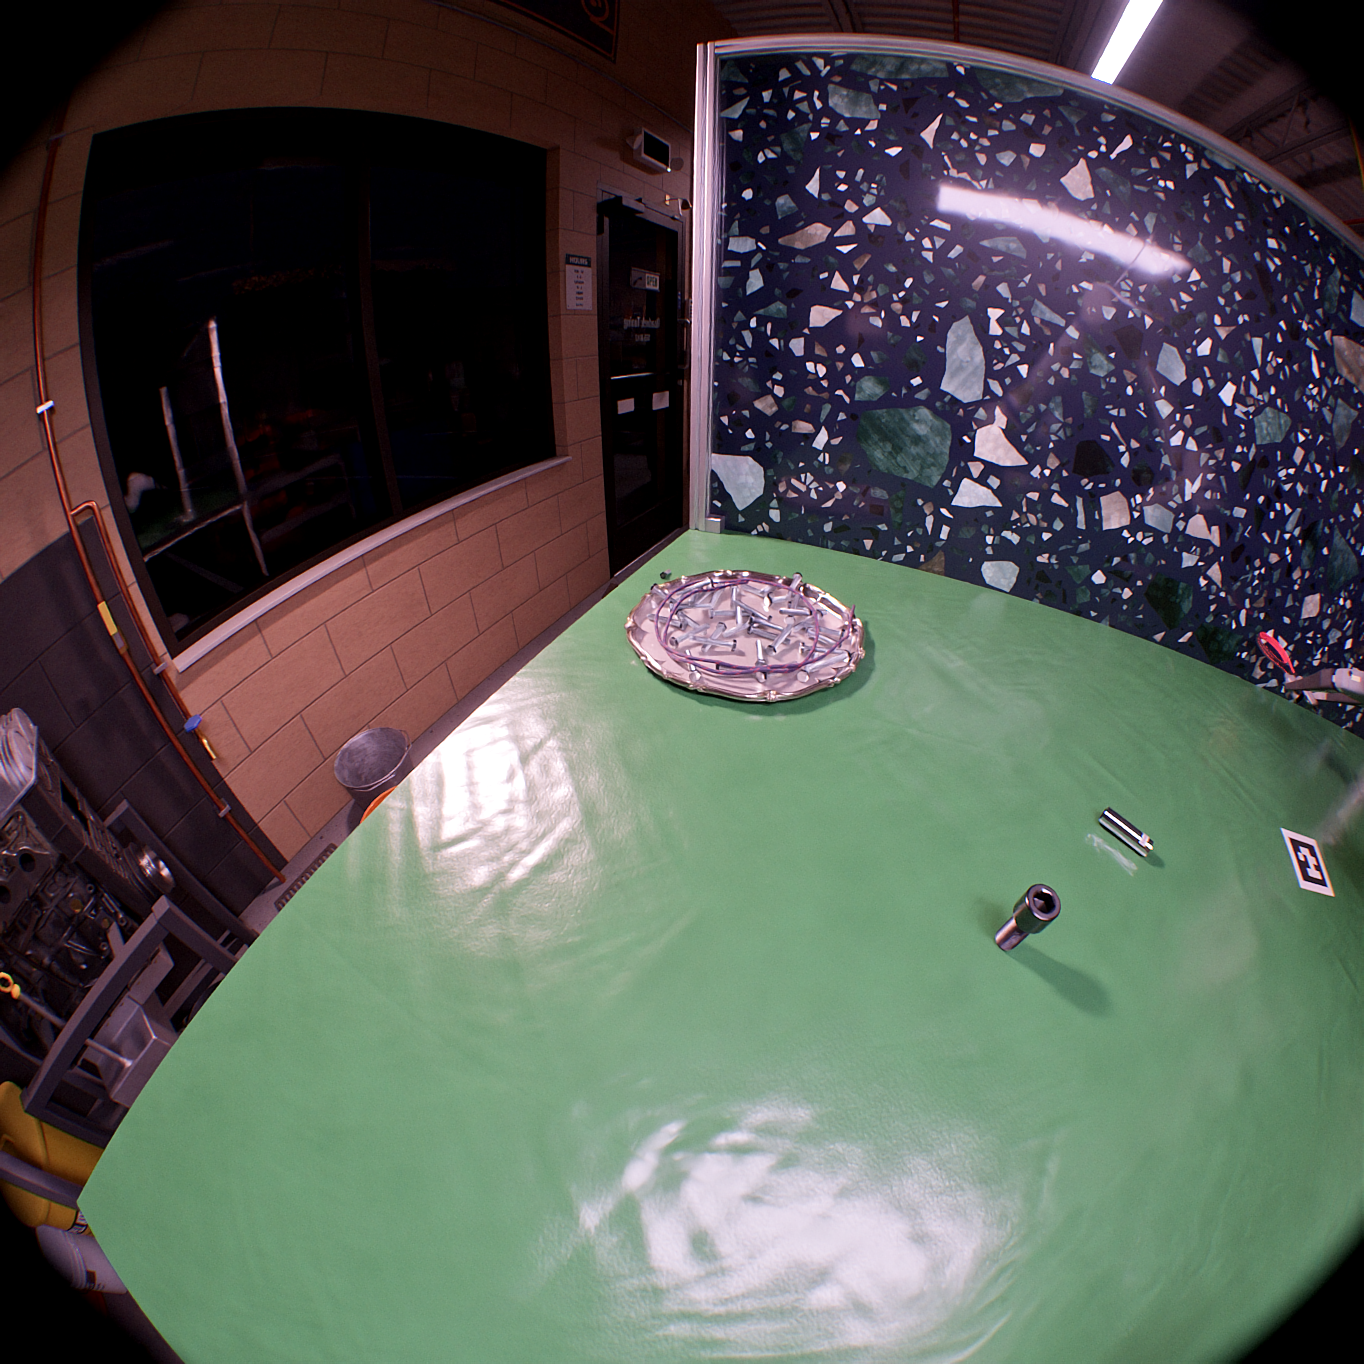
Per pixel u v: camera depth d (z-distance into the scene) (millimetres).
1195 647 619
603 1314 115
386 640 1503
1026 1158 170
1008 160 349
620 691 532
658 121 1545
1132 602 651
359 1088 204
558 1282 129
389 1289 97
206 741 846
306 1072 201
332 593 1253
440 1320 89
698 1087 237
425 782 420
